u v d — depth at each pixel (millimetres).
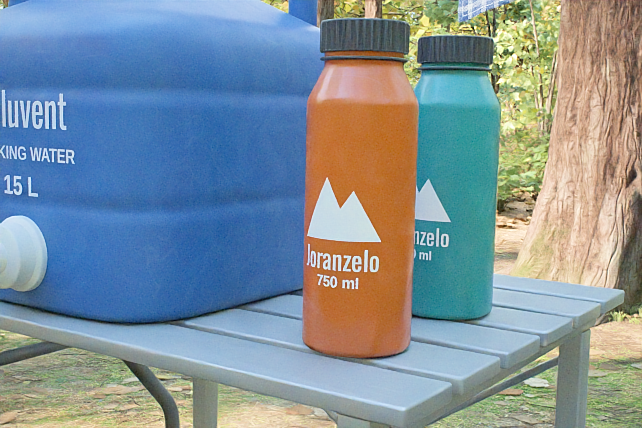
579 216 3688
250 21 717
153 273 649
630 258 3530
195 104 656
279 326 664
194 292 673
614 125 3565
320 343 586
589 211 3631
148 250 645
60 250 664
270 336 634
